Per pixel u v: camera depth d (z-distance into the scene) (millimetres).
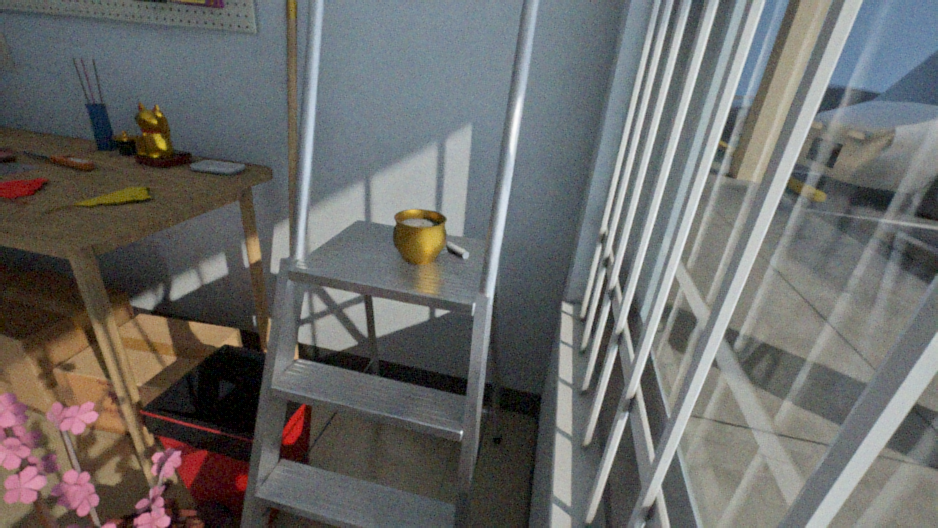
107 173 1094
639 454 410
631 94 795
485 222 1230
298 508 727
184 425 903
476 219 1233
